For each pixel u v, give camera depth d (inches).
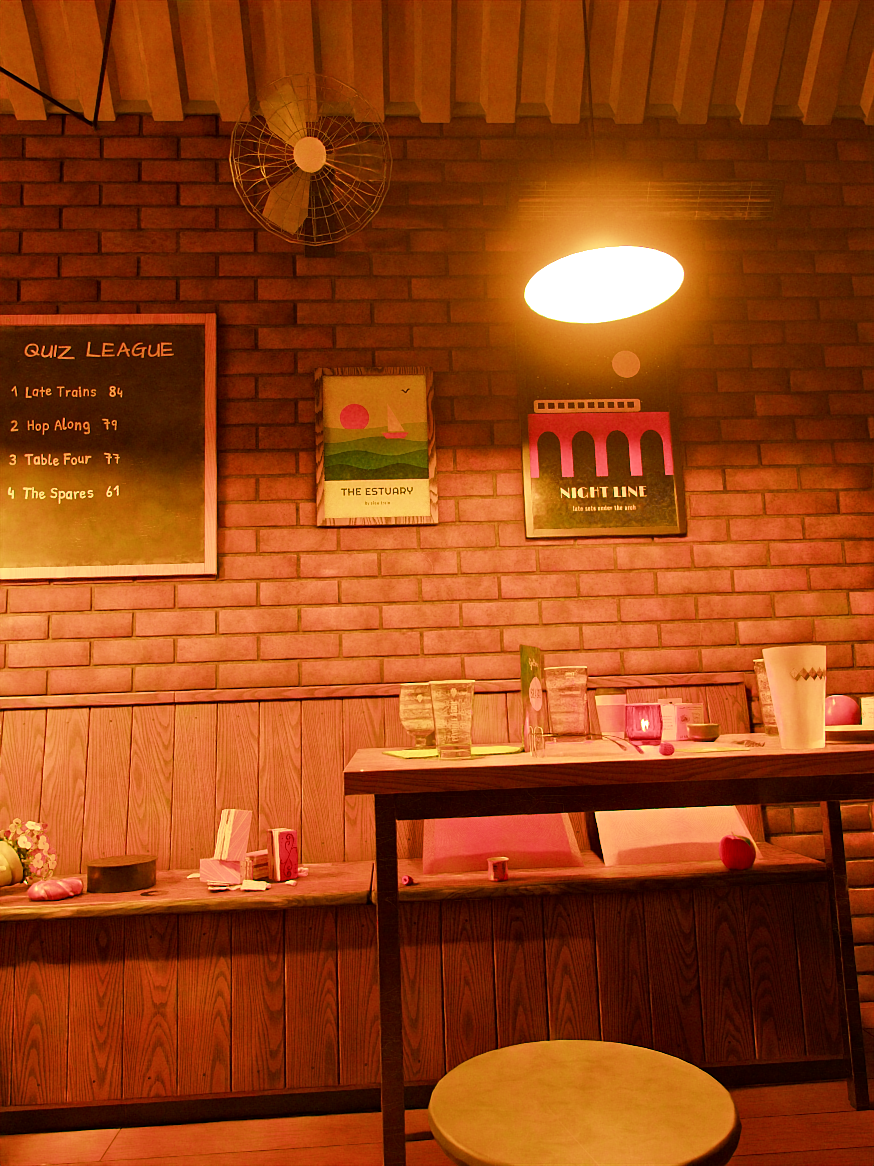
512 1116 31.23
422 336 98.97
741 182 97.00
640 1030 71.83
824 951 73.61
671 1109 31.32
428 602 94.81
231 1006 70.46
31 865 78.00
